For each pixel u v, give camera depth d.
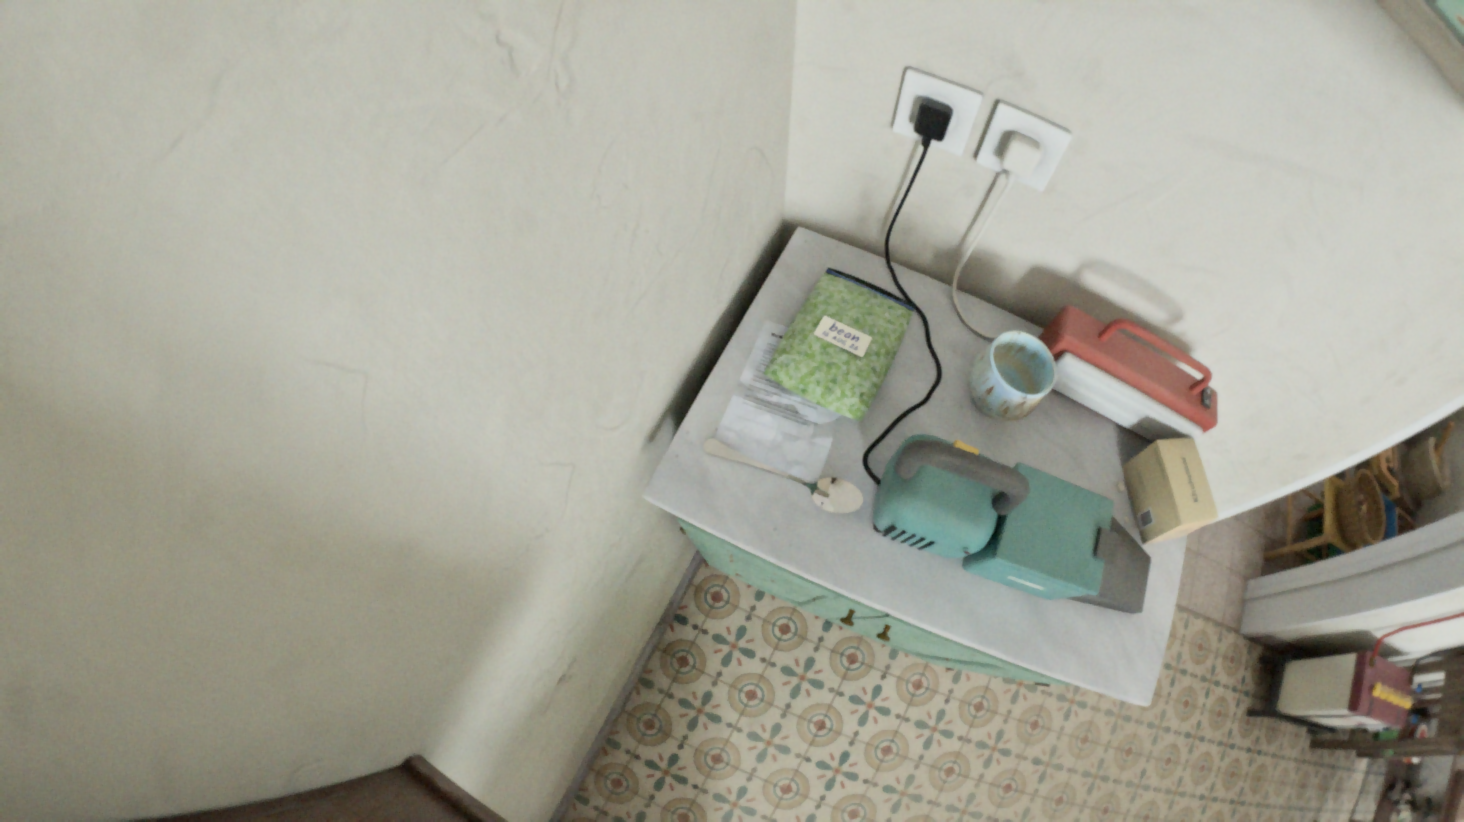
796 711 1.188
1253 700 1.034
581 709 0.821
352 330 0.180
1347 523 0.910
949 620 0.486
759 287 0.783
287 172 0.122
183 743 0.109
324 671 0.210
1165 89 0.311
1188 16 0.243
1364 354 0.329
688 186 0.421
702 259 0.524
